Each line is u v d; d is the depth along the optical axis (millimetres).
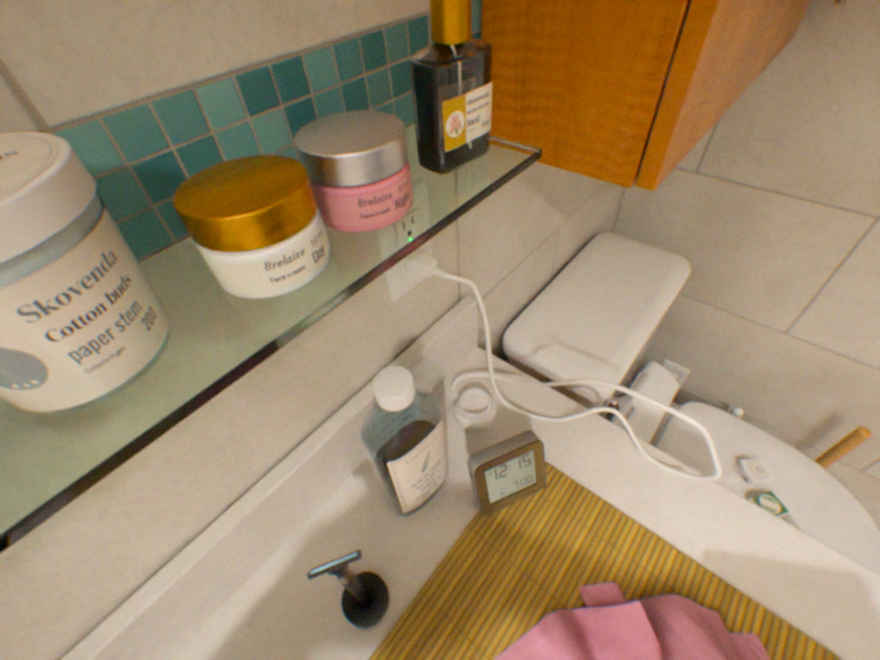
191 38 221
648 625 360
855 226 756
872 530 795
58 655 328
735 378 1095
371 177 223
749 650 373
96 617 340
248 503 400
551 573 429
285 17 252
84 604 326
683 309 1076
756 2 352
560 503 476
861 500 1065
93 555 313
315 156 215
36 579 287
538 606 410
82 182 141
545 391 586
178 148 239
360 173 220
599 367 678
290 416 417
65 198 133
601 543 445
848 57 643
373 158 217
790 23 562
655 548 439
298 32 262
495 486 454
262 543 434
